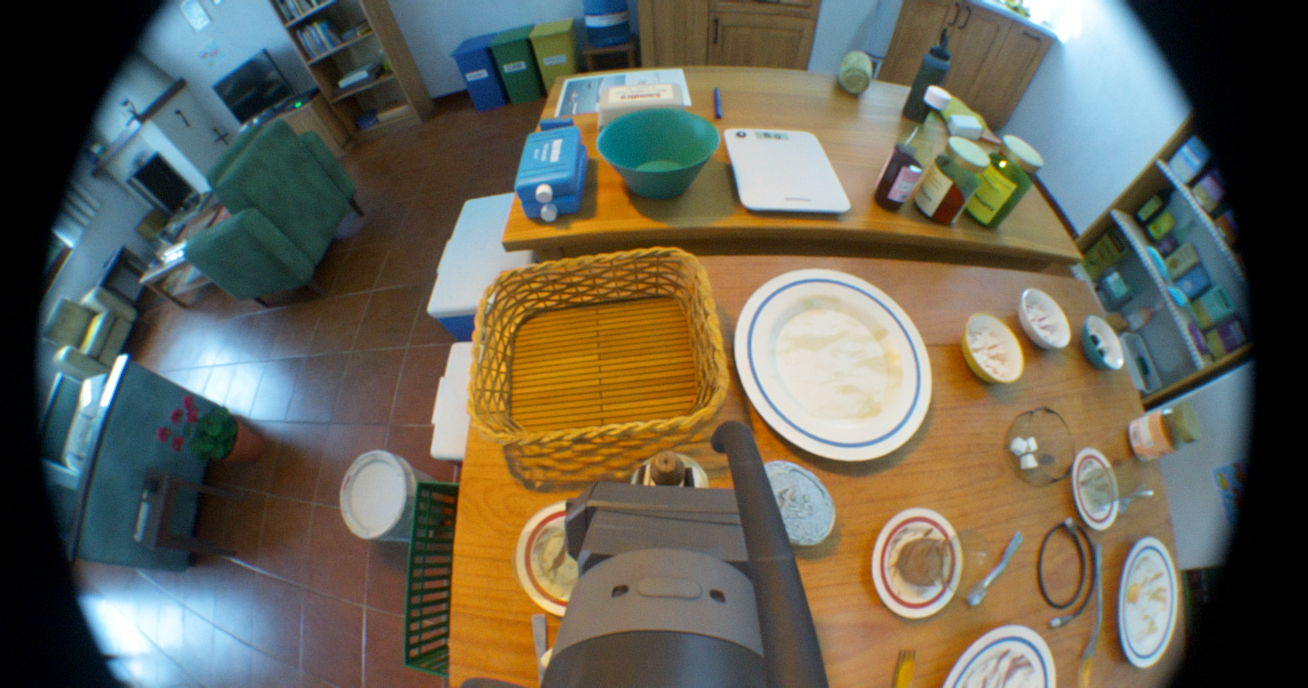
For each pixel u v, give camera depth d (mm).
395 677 870
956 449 370
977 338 417
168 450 950
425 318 1423
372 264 1602
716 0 1400
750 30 1540
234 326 1569
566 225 522
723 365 361
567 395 426
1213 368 556
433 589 895
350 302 1512
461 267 1028
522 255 1024
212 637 861
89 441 611
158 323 1757
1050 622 261
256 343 1485
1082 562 282
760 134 568
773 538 50
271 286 1353
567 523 205
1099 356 360
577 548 208
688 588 118
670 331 451
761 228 501
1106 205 1132
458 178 1819
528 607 339
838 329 440
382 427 1234
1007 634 260
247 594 959
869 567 331
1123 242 980
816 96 664
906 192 459
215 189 936
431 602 873
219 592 951
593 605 119
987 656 257
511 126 2009
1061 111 1240
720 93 672
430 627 843
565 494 387
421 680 870
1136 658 194
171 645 809
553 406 421
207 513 1102
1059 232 486
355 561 1031
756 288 478
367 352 1380
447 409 930
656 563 132
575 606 127
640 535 177
